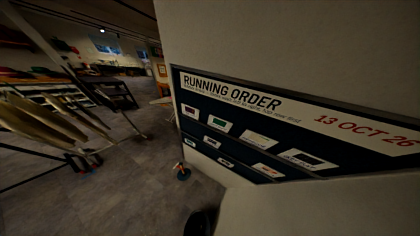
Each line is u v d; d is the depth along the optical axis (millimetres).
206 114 423
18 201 868
